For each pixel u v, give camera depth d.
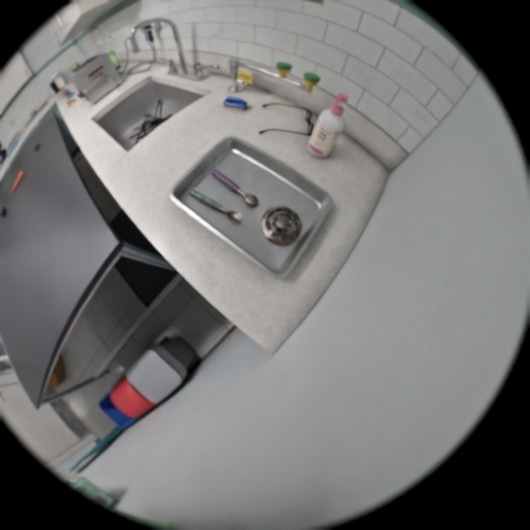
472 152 0.075
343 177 0.422
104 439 0.482
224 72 0.529
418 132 0.262
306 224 0.389
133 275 1.257
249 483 0.064
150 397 0.663
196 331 1.174
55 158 0.499
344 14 0.116
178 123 0.472
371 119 0.355
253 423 0.169
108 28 0.347
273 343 0.338
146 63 0.641
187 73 0.538
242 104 0.458
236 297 0.360
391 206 0.308
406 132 0.294
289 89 0.453
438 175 0.164
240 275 0.370
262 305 0.356
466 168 0.091
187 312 1.204
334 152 0.441
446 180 0.138
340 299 0.276
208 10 0.247
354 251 0.365
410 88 0.185
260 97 0.498
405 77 0.171
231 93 0.506
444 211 0.128
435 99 0.147
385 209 0.333
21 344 0.299
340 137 0.457
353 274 0.296
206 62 0.514
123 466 0.156
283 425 0.132
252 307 0.355
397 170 0.382
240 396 0.273
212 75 0.547
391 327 0.128
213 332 1.173
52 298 0.361
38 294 0.362
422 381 0.055
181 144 0.449
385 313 0.151
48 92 0.758
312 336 0.264
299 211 0.396
